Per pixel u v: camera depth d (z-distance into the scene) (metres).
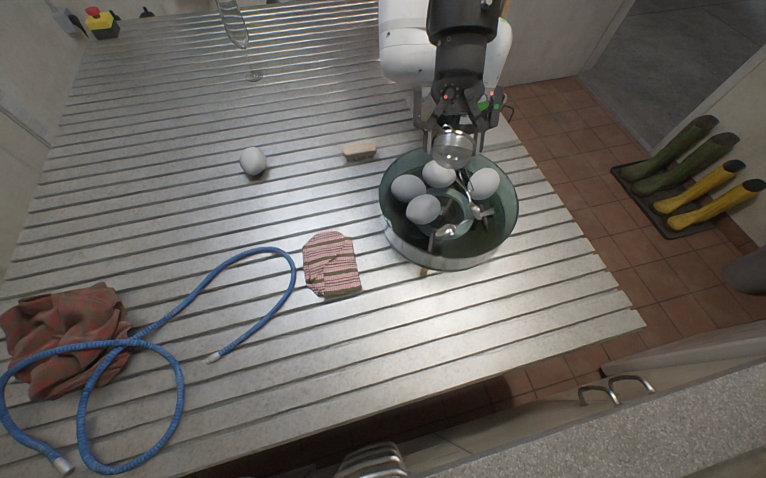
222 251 0.684
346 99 0.938
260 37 1.097
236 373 0.566
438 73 0.447
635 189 1.763
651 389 0.674
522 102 2.189
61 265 0.653
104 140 0.835
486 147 0.838
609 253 1.599
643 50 2.545
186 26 1.125
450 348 0.582
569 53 2.152
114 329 0.555
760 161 1.472
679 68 2.427
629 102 2.209
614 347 1.366
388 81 0.983
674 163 1.828
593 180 1.842
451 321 0.608
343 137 0.856
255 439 0.506
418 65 0.681
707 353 0.867
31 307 0.547
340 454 1.157
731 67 2.445
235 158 0.810
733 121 1.535
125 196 0.755
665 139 1.844
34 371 0.489
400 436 1.188
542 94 2.238
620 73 2.381
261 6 1.205
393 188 0.659
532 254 0.684
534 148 1.966
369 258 0.673
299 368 0.561
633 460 0.412
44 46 1.172
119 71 0.986
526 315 0.628
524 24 1.880
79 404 0.506
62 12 1.250
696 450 0.419
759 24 2.786
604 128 2.069
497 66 0.696
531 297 0.635
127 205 0.731
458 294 0.635
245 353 0.572
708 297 1.489
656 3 2.950
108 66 0.999
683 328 1.412
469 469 0.405
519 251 0.690
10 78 1.009
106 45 1.057
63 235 0.693
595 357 1.343
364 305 0.621
